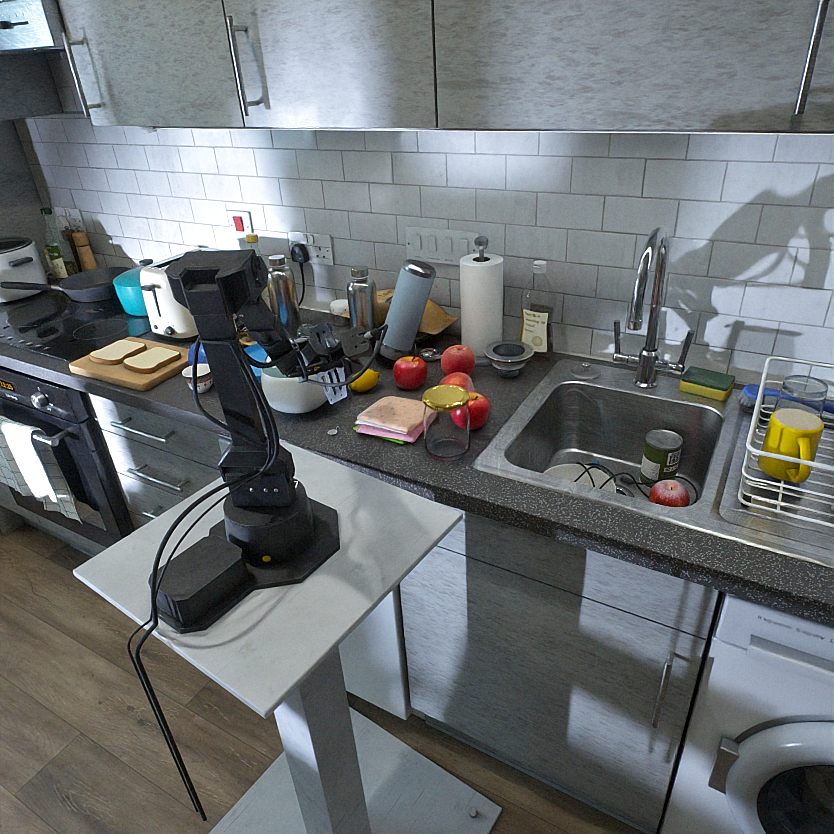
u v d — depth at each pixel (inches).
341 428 51.00
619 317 56.53
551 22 37.07
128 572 37.36
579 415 56.81
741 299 50.76
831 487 41.49
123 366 61.63
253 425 33.81
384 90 44.20
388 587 35.21
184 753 65.71
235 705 70.25
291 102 48.41
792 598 33.99
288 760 49.89
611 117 37.81
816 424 39.42
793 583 34.38
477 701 56.08
